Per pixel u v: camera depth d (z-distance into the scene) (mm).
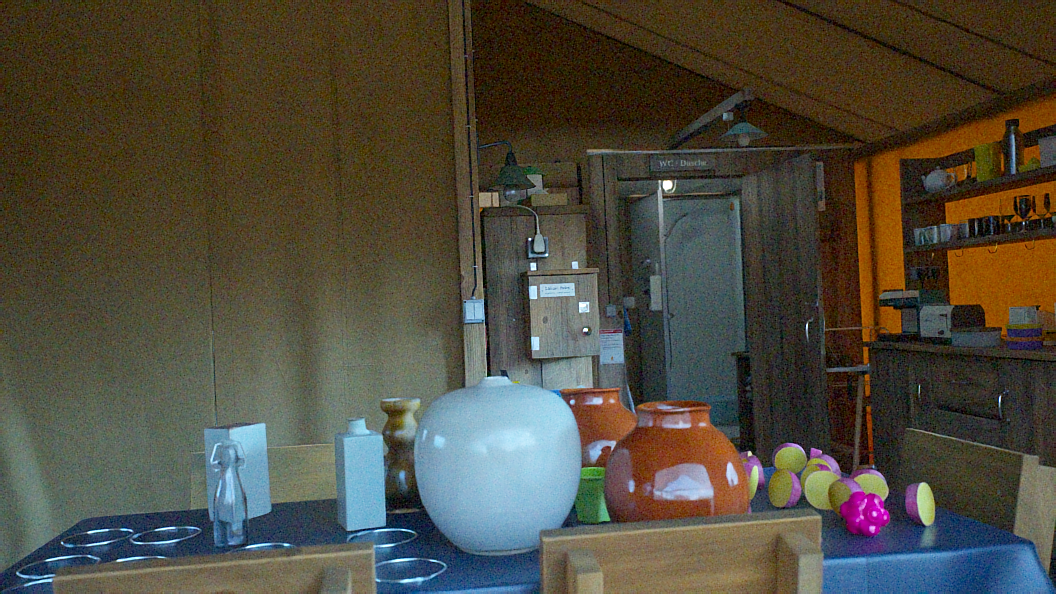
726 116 4829
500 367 3072
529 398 1481
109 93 2817
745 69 5463
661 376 7397
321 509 1904
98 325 2815
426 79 2948
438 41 2948
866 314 6134
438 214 2938
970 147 4958
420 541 1600
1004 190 4577
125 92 2824
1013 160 4311
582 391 1820
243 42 2880
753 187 5790
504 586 1320
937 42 4375
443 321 2938
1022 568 1419
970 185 4480
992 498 1683
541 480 1440
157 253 2823
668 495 1404
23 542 2728
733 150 5954
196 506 2082
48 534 2772
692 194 8338
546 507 1454
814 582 1191
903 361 4701
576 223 3115
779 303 5527
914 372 4605
